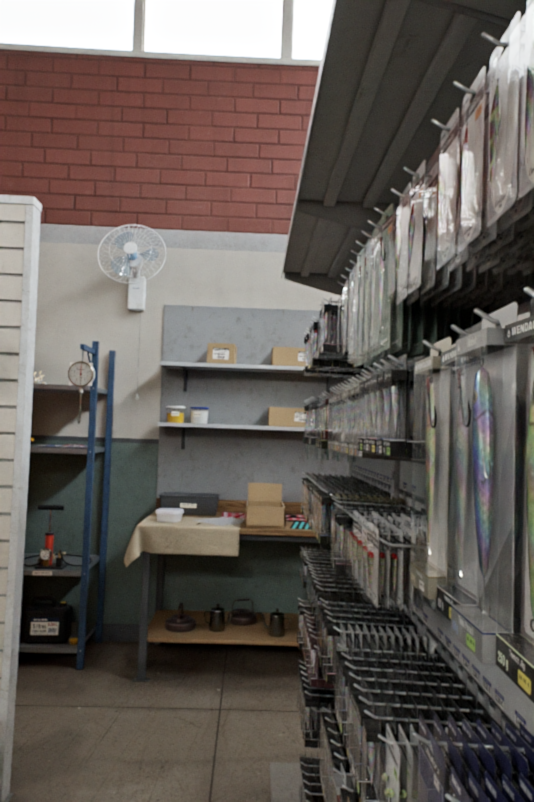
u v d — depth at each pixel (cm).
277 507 364.1
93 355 381.4
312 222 193.8
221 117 438.5
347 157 143.2
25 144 435.4
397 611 166.8
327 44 101.3
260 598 427.8
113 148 436.4
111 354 427.0
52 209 434.2
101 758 277.8
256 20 448.4
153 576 427.0
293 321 433.3
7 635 244.1
